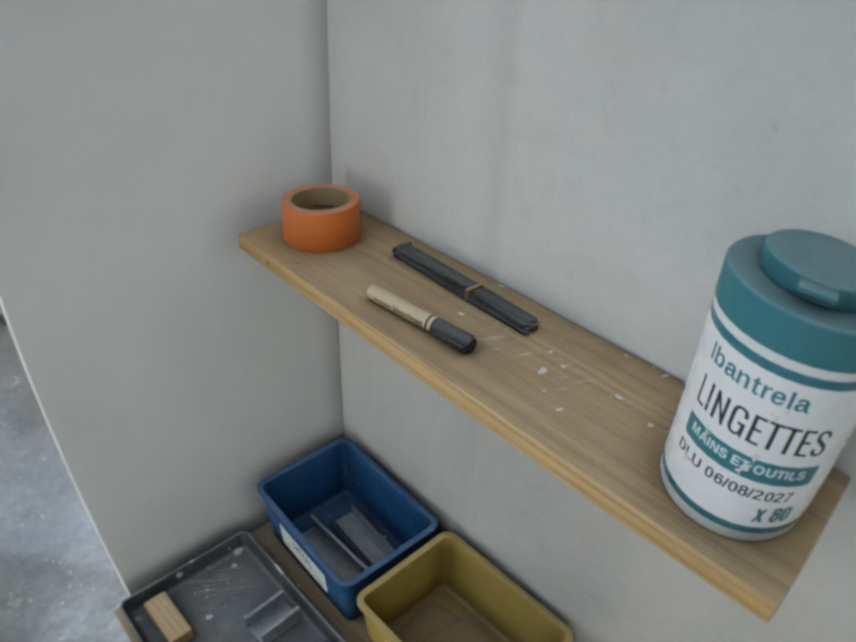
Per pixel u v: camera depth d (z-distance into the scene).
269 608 0.949
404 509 1.028
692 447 0.411
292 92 0.778
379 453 1.087
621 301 0.589
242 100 0.735
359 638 0.927
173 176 0.718
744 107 0.433
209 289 0.825
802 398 0.335
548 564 0.831
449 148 0.688
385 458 1.077
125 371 0.786
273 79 0.751
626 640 0.761
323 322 1.000
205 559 1.007
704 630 0.649
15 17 0.519
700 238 0.502
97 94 0.613
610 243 0.574
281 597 0.961
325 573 0.919
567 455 0.482
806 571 0.523
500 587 0.893
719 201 0.477
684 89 0.463
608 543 0.724
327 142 0.851
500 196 0.657
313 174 0.860
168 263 0.765
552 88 0.557
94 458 0.806
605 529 0.719
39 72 0.560
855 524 0.470
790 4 0.376
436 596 0.992
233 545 1.041
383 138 0.767
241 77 0.720
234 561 1.030
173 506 0.945
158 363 0.817
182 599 0.959
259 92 0.746
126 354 0.777
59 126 0.599
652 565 0.679
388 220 0.821
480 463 0.866
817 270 0.330
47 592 1.773
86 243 0.678
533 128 0.591
